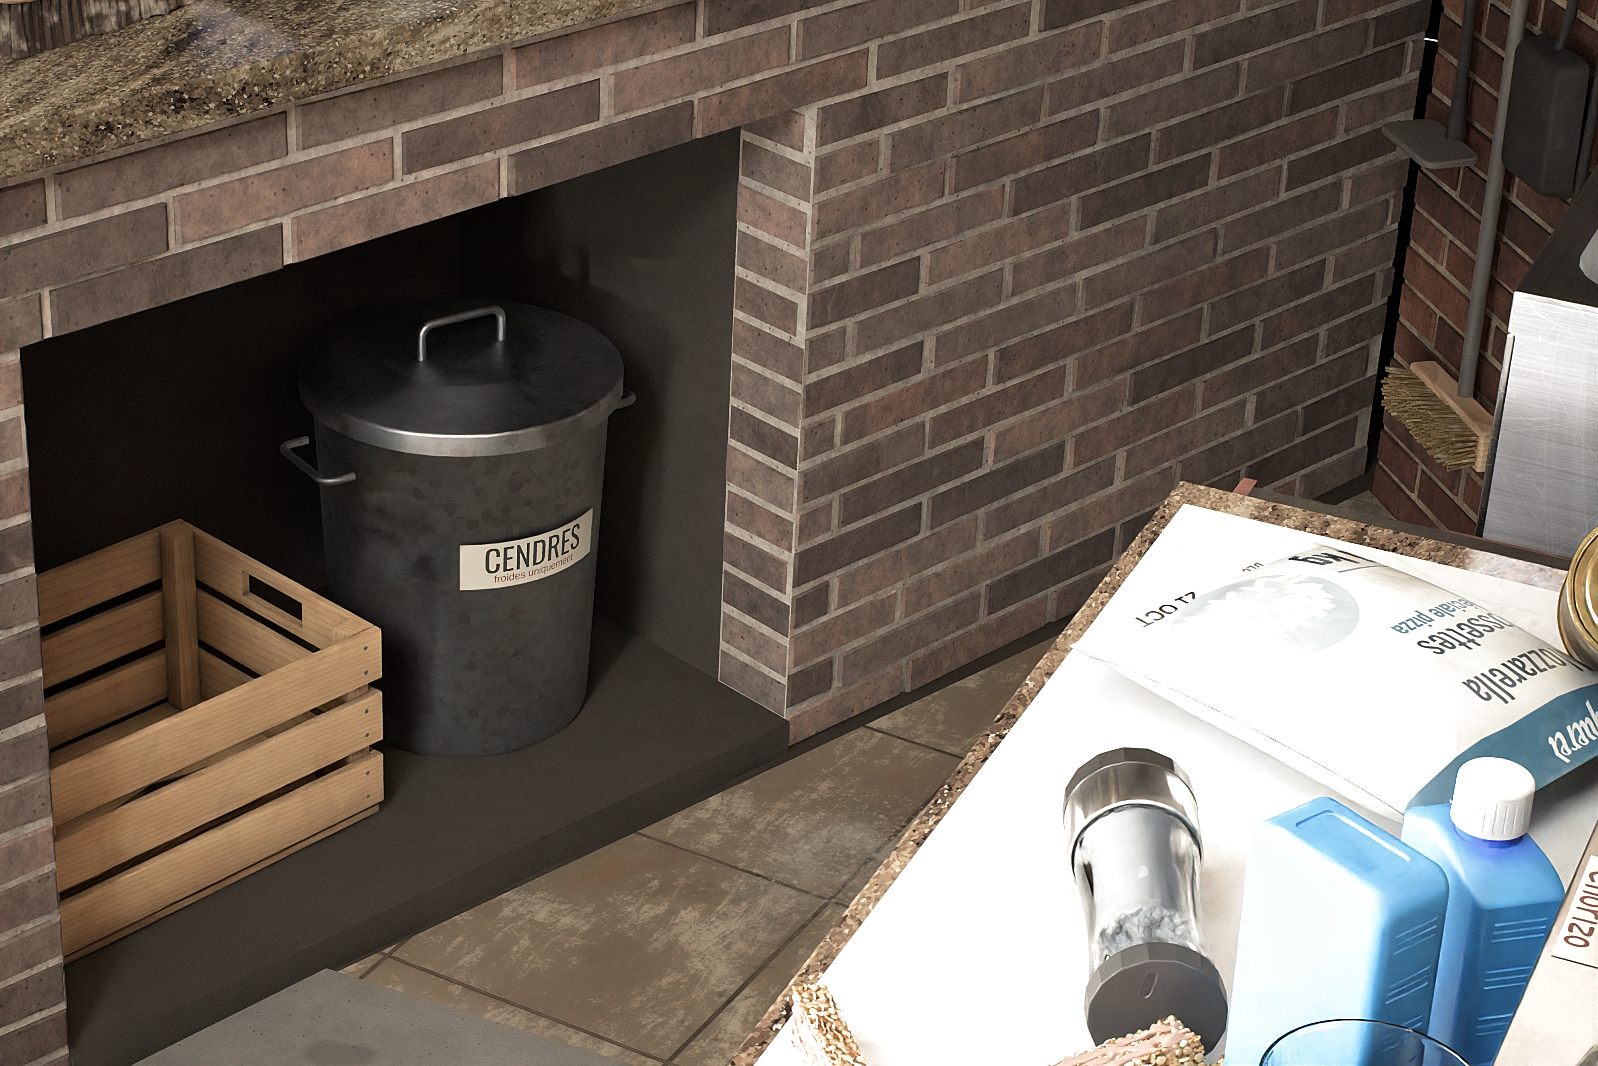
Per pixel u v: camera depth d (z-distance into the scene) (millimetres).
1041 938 1610
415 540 3186
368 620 3262
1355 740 1690
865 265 3226
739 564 3382
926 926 1615
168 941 3020
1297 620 1767
